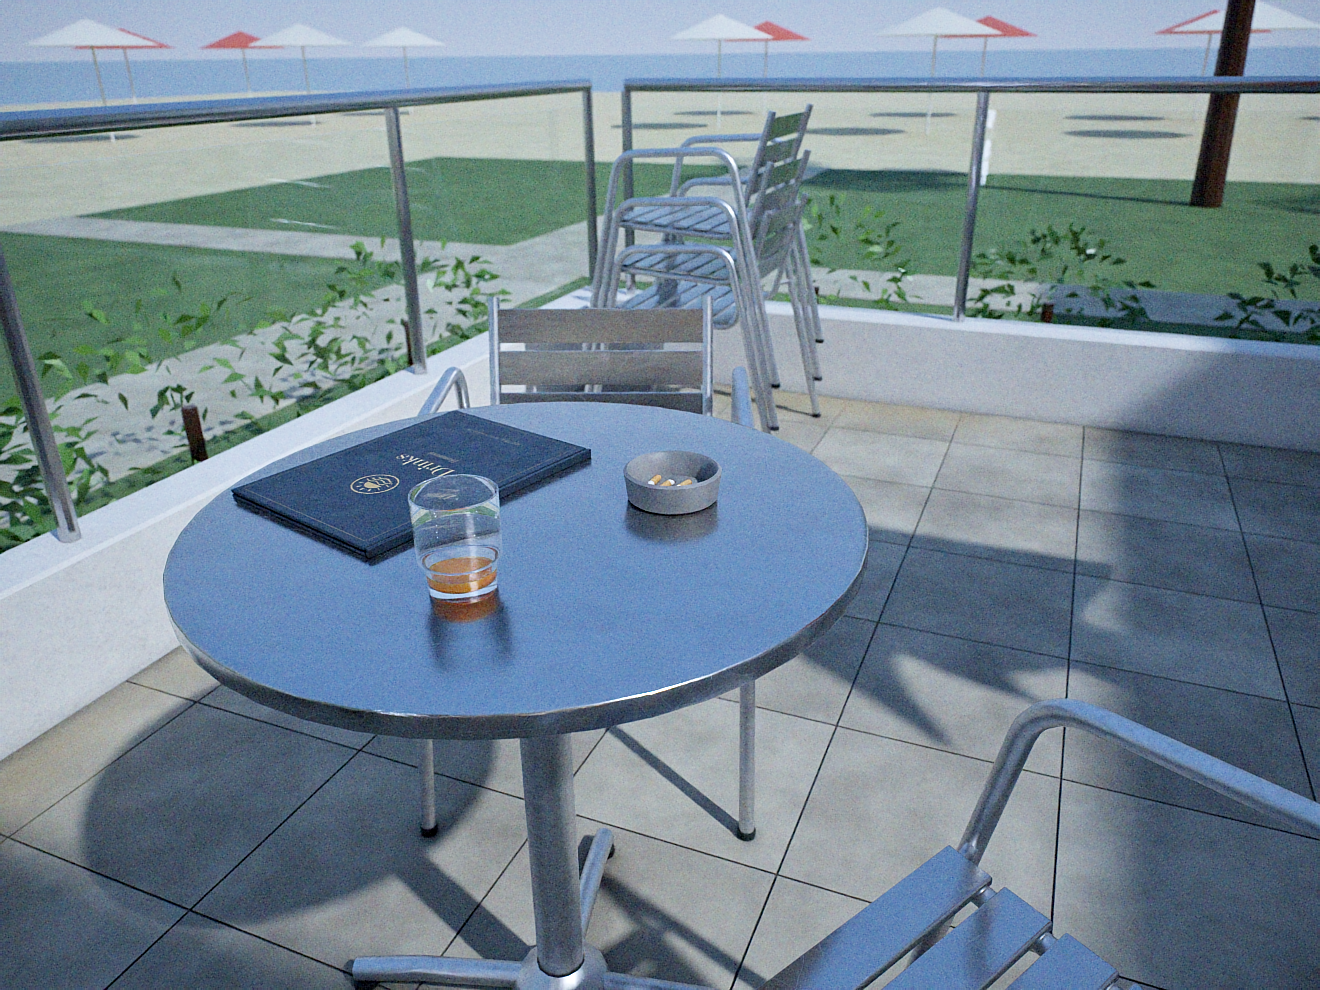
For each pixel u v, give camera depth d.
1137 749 0.812
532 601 0.853
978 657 2.076
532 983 1.272
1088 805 1.667
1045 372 3.329
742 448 1.176
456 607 0.845
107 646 1.986
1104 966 0.852
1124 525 2.641
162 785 1.739
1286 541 2.545
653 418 1.277
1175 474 2.952
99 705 1.957
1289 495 2.805
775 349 3.673
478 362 3.101
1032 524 2.653
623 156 2.814
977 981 0.836
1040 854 1.567
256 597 0.865
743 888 1.510
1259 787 0.745
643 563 0.914
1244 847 1.576
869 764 1.769
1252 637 2.134
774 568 0.902
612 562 0.917
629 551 0.937
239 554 0.940
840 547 0.939
